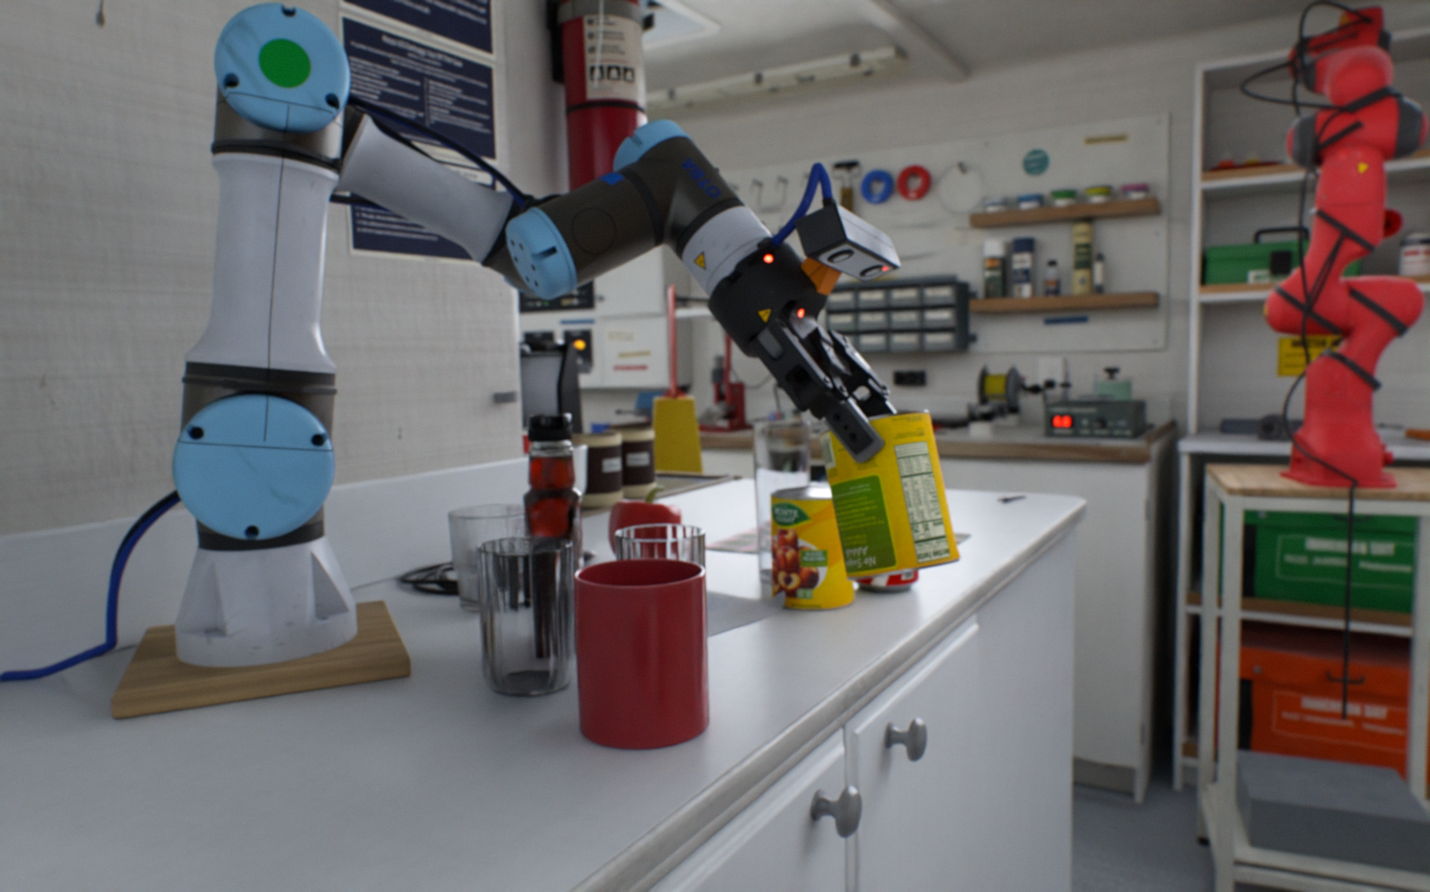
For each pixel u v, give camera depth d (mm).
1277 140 2614
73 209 762
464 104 1115
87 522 777
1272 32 2593
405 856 449
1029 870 1268
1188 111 2717
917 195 3088
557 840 461
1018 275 2906
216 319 600
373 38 1002
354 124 701
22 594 726
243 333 592
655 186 687
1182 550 2418
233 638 687
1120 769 2475
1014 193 2970
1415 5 2433
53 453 755
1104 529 2379
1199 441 2381
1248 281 2484
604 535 1254
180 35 831
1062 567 1398
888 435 623
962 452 2521
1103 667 2409
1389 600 2274
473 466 1127
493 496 1154
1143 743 2374
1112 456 2331
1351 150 1764
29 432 740
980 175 3018
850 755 684
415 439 1068
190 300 845
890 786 742
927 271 3133
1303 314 1795
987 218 2902
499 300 1175
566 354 1525
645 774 532
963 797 916
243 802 509
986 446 2487
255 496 582
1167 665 2865
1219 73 2508
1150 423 2828
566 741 580
